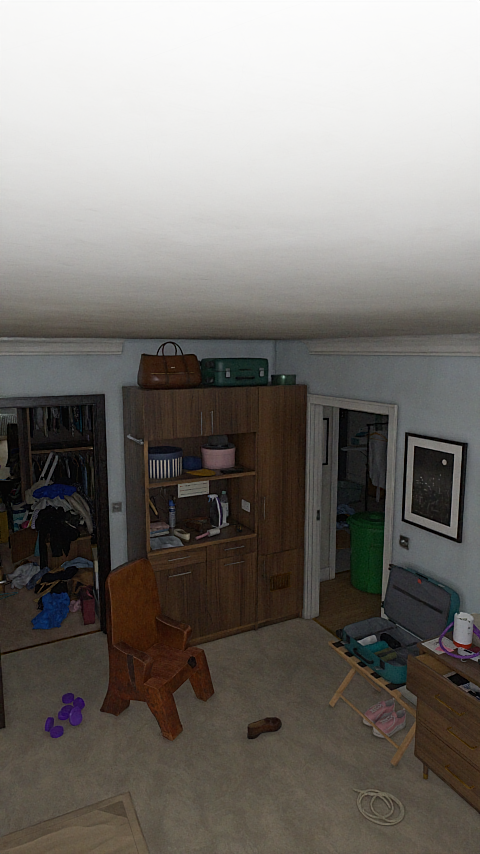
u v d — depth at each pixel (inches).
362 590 218.87
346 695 153.08
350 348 163.02
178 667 145.08
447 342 129.48
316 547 194.14
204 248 20.38
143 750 132.05
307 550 192.63
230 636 184.69
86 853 104.67
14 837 108.12
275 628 190.00
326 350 173.99
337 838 108.22
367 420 383.85
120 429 180.19
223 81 7.73
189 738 136.13
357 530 216.02
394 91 8.03
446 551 136.31
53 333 121.43
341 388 169.84
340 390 170.36
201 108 8.59
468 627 118.43
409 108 8.59
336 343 167.31
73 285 31.94
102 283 30.99
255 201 13.95
